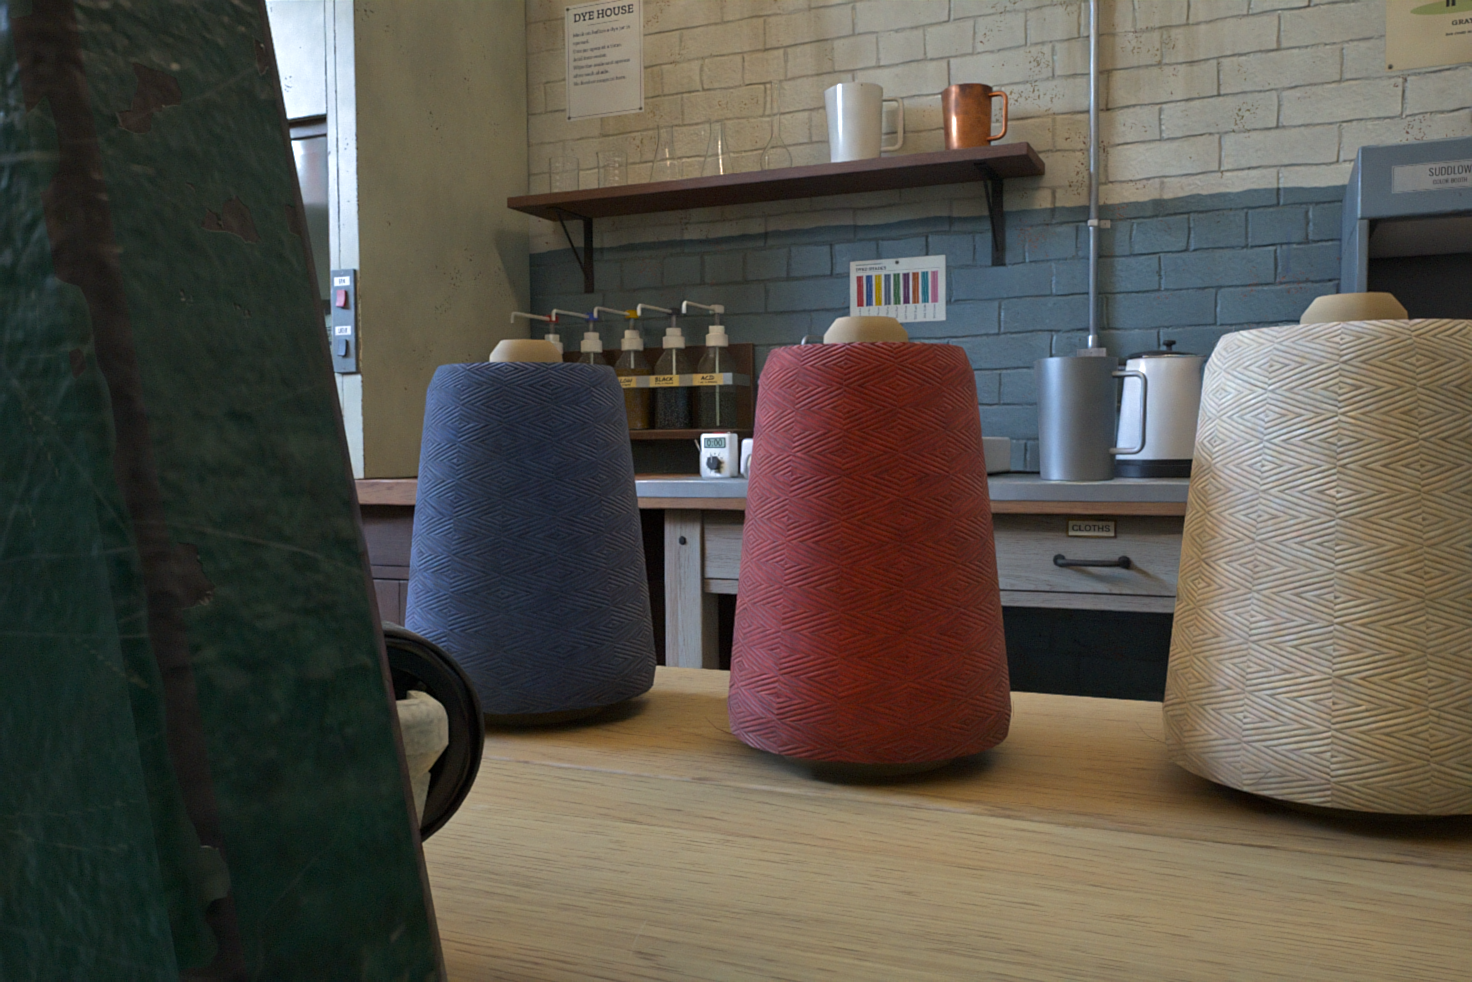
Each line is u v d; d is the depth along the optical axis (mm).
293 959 89
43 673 88
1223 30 2359
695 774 445
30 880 90
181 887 84
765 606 441
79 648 86
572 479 515
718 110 2793
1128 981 272
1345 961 281
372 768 100
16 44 86
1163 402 2077
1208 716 395
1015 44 2518
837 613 423
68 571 86
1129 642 2477
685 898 324
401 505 2465
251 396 96
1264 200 2342
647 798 417
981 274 2567
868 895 325
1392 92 2248
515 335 2958
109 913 86
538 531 507
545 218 2930
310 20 2473
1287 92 2318
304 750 94
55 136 86
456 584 509
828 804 408
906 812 398
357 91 2440
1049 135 2499
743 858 355
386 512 2480
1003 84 2532
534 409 511
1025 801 408
